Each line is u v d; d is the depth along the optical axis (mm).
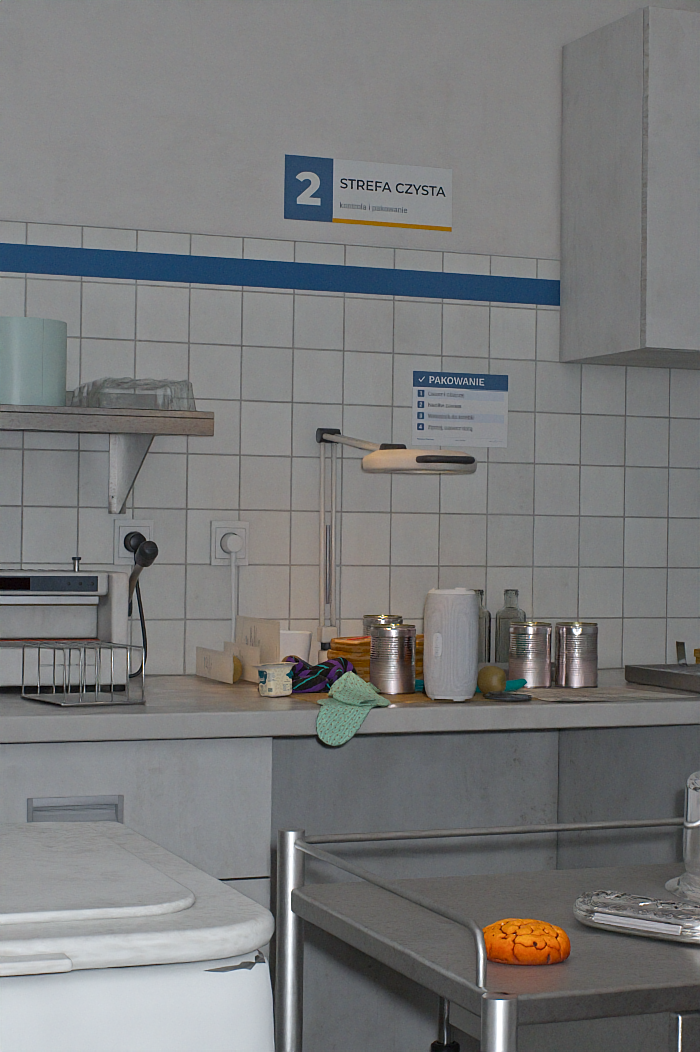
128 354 3414
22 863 1379
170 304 3441
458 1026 1707
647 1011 1334
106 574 3207
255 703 2917
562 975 1358
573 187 3676
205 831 2800
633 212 3459
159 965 1207
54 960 1138
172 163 3449
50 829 1537
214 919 1226
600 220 3574
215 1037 1203
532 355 3703
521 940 1390
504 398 3680
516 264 3690
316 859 3524
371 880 1505
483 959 1321
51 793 2717
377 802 3568
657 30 3423
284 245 3519
